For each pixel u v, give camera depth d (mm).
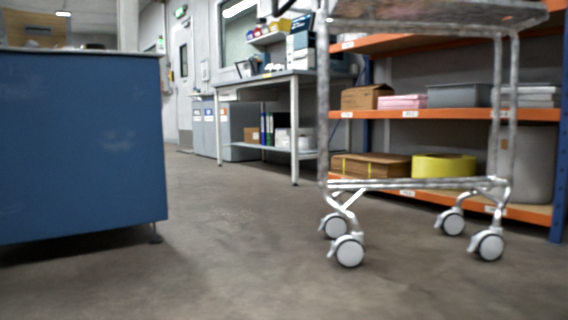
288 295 1089
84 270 1257
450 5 1224
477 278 1175
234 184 2862
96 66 1311
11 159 1182
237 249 1468
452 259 1341
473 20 1413
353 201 1327
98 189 1365
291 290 1120
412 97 2051
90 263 1321
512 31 1300
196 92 5401
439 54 2374
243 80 3195
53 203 1277
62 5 7420
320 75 1393
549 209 1540
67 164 1293
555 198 1427
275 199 2334
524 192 1640
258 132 3656
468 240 1539
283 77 2754
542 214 1480
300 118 3689
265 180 3025
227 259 1367
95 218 1370
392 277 1202
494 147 1480
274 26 3495
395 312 986
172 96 6985
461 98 1773
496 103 1454
